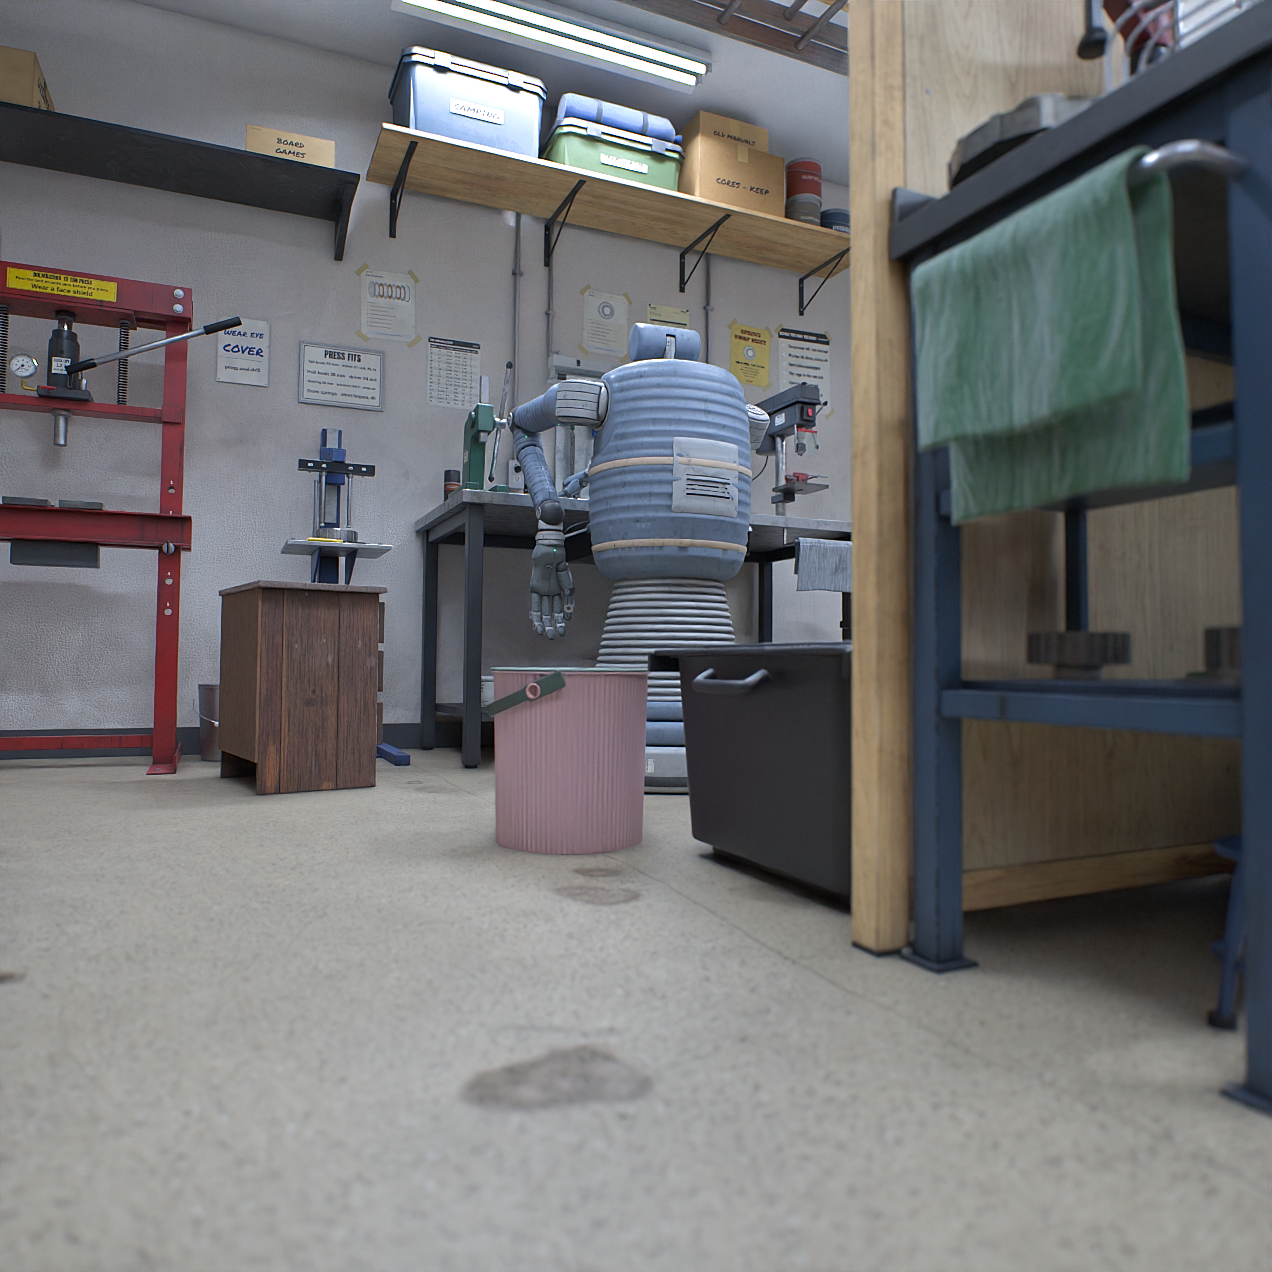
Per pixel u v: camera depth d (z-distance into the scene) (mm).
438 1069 785
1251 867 734
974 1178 621
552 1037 856
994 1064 801
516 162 3471
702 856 1667
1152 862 1297
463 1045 836
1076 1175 624
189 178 3283
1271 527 727
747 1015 913
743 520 2668
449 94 3393
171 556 3018
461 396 3802
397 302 3707
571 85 3846
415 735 3678
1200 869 1340
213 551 3399
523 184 3633
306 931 1182
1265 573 730
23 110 2863
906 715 1124
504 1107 719
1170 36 1243
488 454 3843
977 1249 544
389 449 3676
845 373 4613
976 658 1176
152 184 3324
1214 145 783
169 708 3000
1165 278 763
